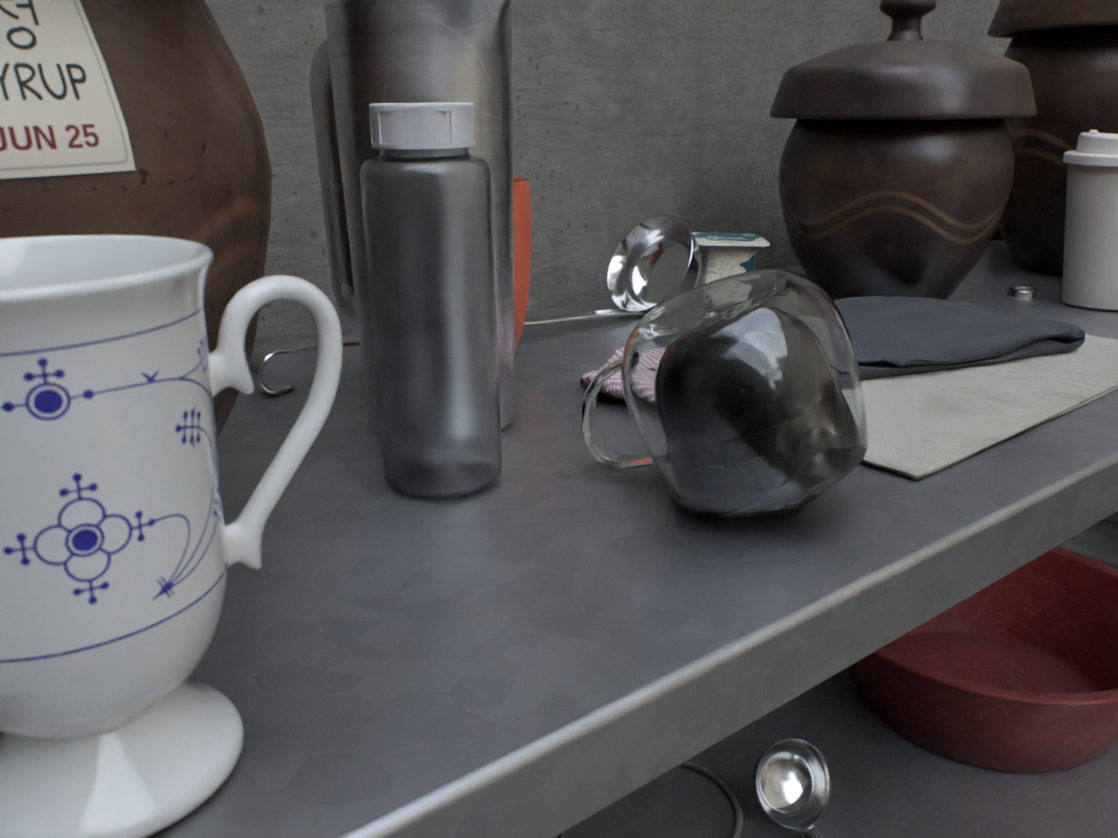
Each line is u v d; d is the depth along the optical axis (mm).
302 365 645
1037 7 845
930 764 899
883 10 773
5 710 213
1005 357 618
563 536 392
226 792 250
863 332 681
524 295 583
